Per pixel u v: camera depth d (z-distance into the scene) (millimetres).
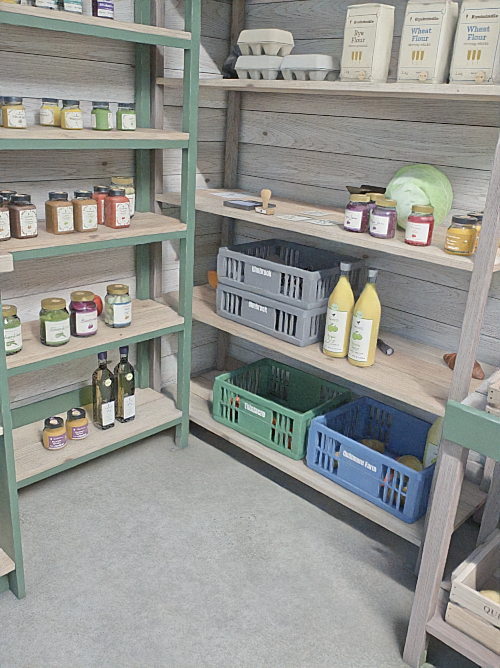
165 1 2040
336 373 1772
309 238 2262
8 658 1400
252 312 2025
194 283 2500
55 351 1776
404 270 2019
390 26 1536
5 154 1802
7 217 1604
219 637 1490
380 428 2186
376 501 1823
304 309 1872
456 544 1867
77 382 2219
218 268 2082
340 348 1826
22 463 1864
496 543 1478
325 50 2048
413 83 1431
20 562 1532
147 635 1483
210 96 2289
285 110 2214
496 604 1289
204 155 2348
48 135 1579
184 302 2092
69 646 1440
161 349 2471
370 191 1880
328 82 1586
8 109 1539
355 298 2031
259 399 2084
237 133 2364
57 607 1548
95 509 1924
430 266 1952
